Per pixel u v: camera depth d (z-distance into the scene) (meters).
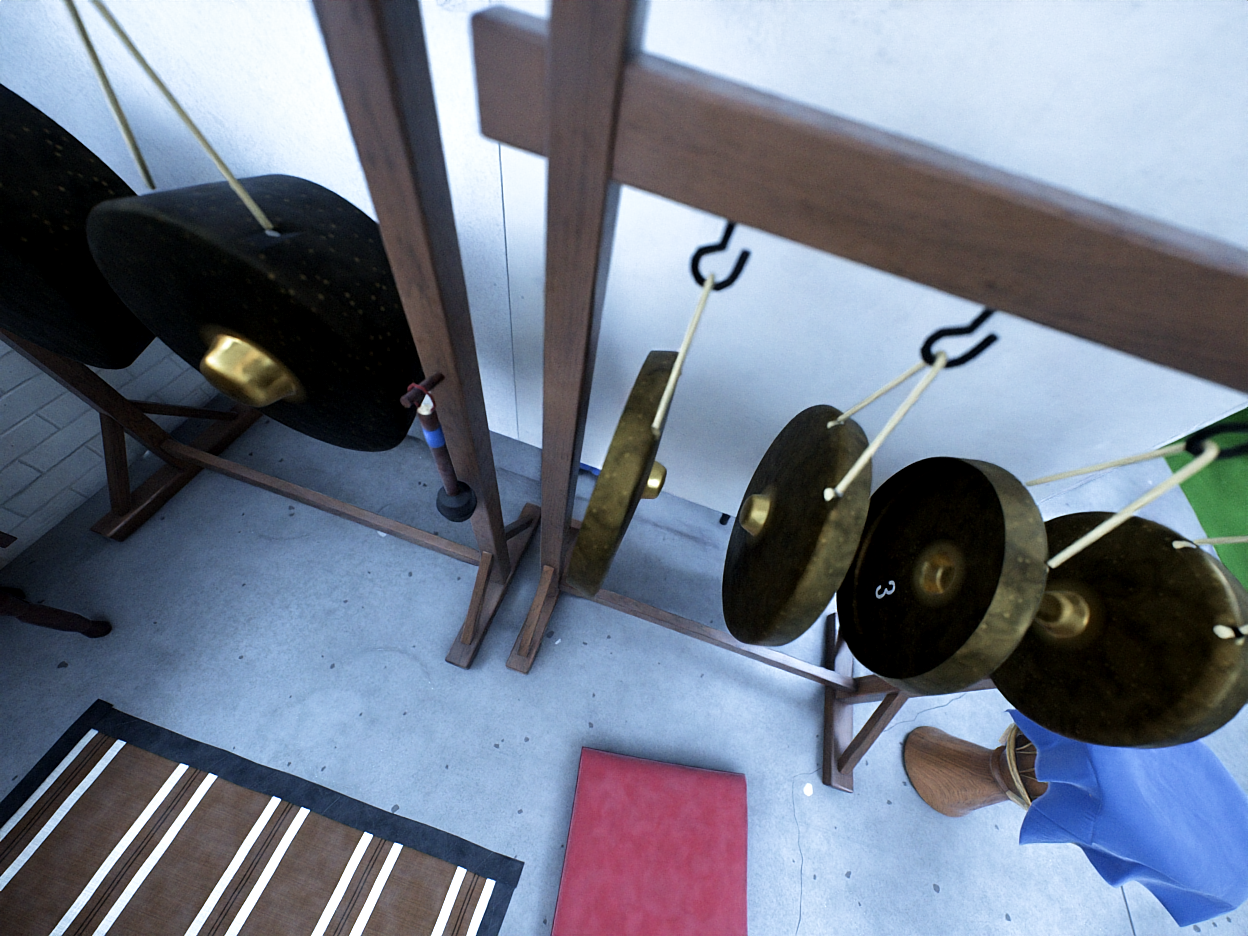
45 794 0.970
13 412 1.106
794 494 0.602
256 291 0.497
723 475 1.153
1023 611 0.498
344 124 0.705
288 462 1.500
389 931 0.947
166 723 1.074
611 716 1.249
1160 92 0.436
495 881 1.019
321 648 1.217
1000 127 0.489
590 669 1.307
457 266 0.477
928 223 0.306
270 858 0.975
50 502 1.241
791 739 1.298
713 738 1.263
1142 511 2.120
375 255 0.592
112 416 1.150
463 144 0.675
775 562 0.586
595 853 1.007
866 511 0.514
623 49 0.278
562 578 1.273
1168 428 0.704
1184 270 0.285
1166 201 0.497
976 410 0.780
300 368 0.590
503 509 1.543
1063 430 0.761
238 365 0.571
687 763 1.218
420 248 0.423
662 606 1.451
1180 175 0.478
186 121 0.415
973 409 0.780
